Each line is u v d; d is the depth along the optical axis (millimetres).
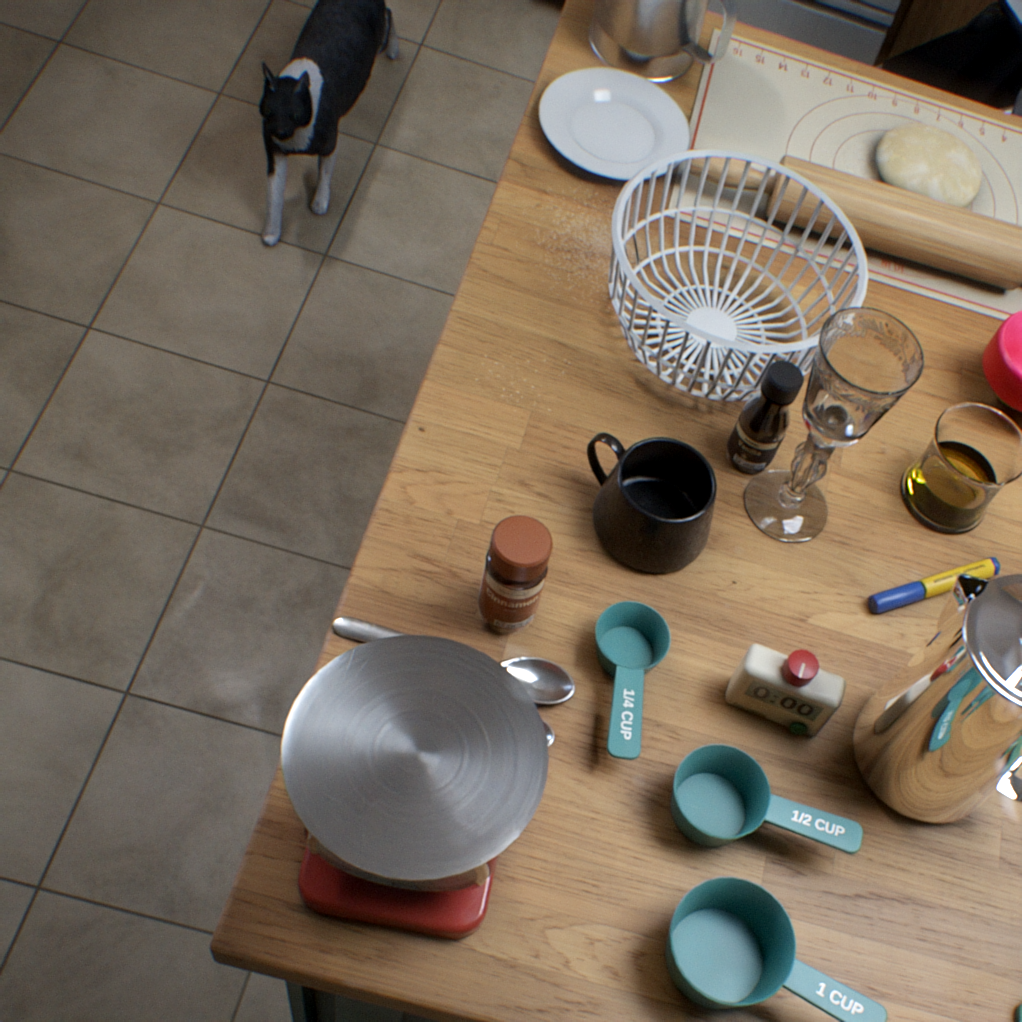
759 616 1040
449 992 857
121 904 1718
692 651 1012
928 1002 925
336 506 2056
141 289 2162
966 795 933
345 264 2277
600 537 1030
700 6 1239
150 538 1963
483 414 1070
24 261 2137
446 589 990
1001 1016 932
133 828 1765
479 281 1133
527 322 1124
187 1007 1679
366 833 716
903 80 1380
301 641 1940
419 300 2276
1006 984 944
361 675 758
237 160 2330
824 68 1358
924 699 885
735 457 1089
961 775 906
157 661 1879
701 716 988
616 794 945
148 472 2012
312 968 845
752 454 1075
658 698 987
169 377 2097
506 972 870
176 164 2296
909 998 923
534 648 984
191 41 2435
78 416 2030
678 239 1206
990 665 822
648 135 1253
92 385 2060
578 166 1221
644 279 1156
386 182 2382
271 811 885
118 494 1984
